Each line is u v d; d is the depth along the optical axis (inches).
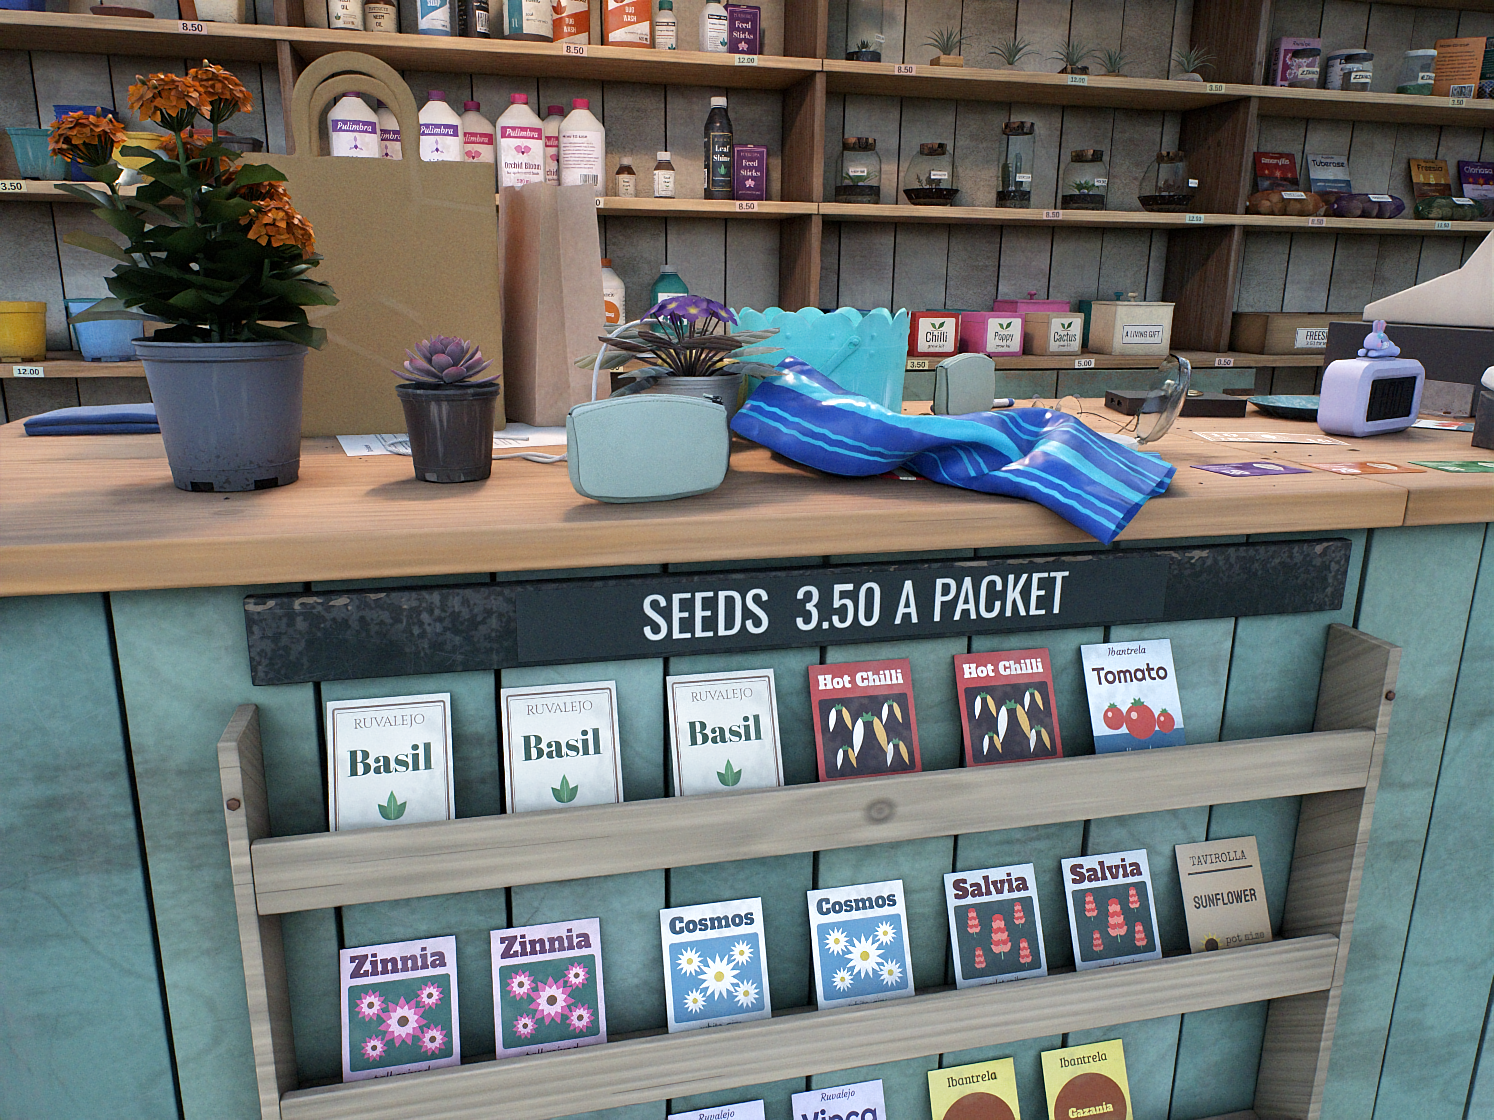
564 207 43.79
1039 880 35.47
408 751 28.50
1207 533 32.14
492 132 94.13
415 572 26.91
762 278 106.83
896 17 103.64
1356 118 115.61
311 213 39.33
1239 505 32.14
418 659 28.15
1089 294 115.49
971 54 106.29
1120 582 32.60
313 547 26.17
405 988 30.31
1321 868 36.32
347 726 28.31
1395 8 115.51
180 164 28.65
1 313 79.86
